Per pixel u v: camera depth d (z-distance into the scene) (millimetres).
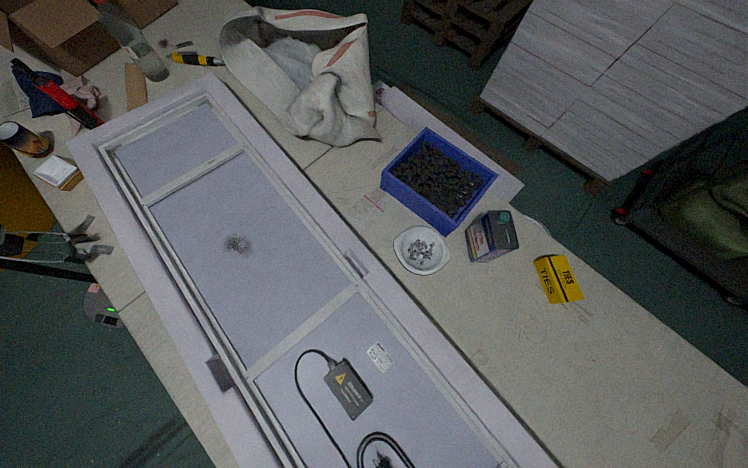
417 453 625
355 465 614
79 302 1442
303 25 945
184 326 669
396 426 644
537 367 738
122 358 1349
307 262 787
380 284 721
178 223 821
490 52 2073
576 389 720
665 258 1629
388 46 2269
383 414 652
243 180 883
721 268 1437
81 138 870
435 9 2082
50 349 1355
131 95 1042
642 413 704
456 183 848
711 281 1584
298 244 806
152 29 1205
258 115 1039
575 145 1665
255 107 1053
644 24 1134
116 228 760
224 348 681
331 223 783
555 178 1822
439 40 2241
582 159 1689
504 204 924
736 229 1313
